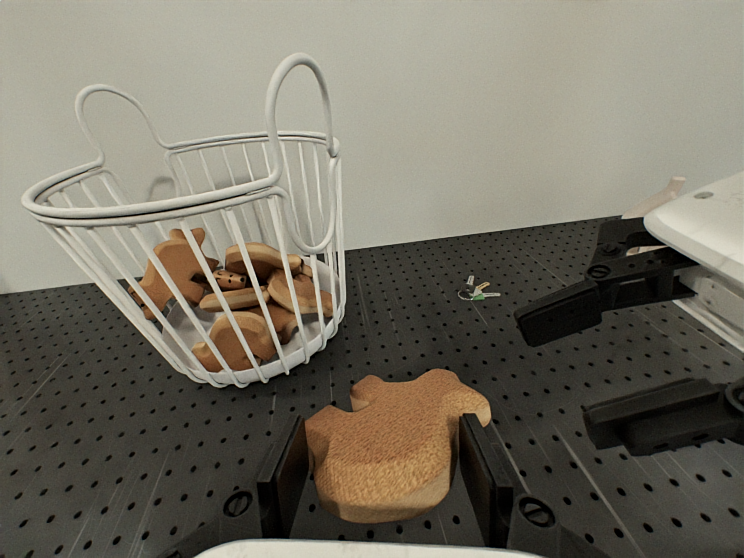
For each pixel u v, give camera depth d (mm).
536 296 463
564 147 555
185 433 326
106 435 332
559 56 466
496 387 340
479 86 478
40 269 582
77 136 457
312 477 287
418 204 591
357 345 411
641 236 156
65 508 276
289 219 240
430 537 237
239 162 506
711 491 246
